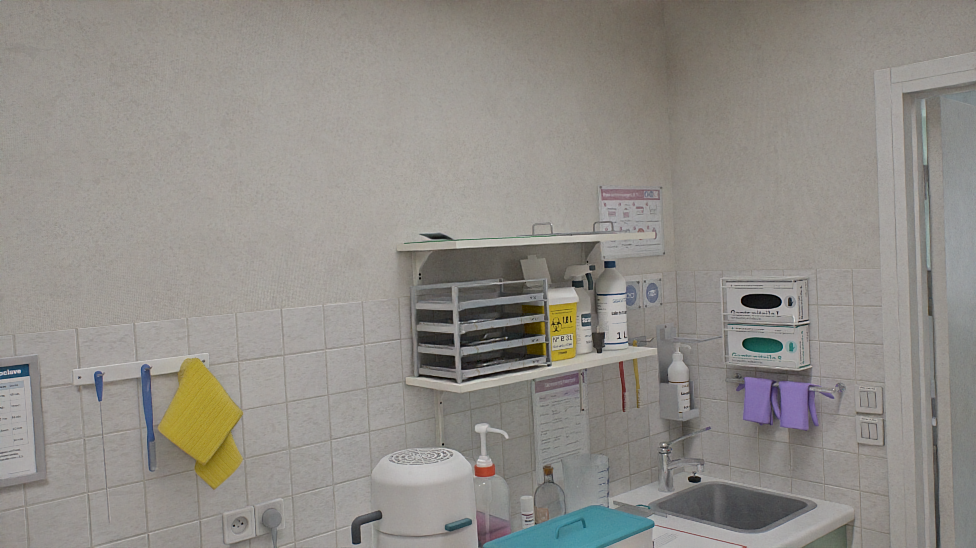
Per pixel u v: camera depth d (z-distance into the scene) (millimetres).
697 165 2790
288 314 1916
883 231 2319
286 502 1910
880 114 2306
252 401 1857
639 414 2739
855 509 2442
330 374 1987
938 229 2343
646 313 2768
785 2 2518
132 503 1688
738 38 2645
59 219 1610
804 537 2254
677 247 2871
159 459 1723
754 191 2636
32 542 1569
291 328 1921
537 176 2453
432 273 2197
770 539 2215
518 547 1935
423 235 2072
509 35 2384
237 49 1849
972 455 2488
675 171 2858
